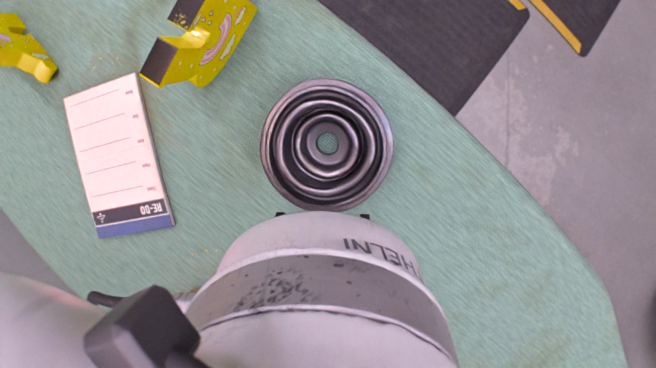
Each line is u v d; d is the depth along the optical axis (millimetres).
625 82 1031
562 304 320
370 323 72
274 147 302
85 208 387
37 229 404
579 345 321
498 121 1140
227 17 283
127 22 351
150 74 249
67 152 382
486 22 1093
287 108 305
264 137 307
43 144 386
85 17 358
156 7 344
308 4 325
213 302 87
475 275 332
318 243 122
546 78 1092
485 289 332
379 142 297
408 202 333
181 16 240
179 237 373
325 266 88
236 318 77
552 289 320
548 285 321
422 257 338
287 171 300
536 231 317
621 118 1053
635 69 1015
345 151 323
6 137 395
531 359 333
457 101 1146
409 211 334
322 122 322
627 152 1063
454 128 320
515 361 336
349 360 62
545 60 1084
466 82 1131
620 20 1002
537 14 1066
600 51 1037
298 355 63
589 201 1114
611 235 1110
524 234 319
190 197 365
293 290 80
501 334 335
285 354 63
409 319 77
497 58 1109
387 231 141
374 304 78
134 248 383
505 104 1129
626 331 1135
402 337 71
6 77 385
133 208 369
